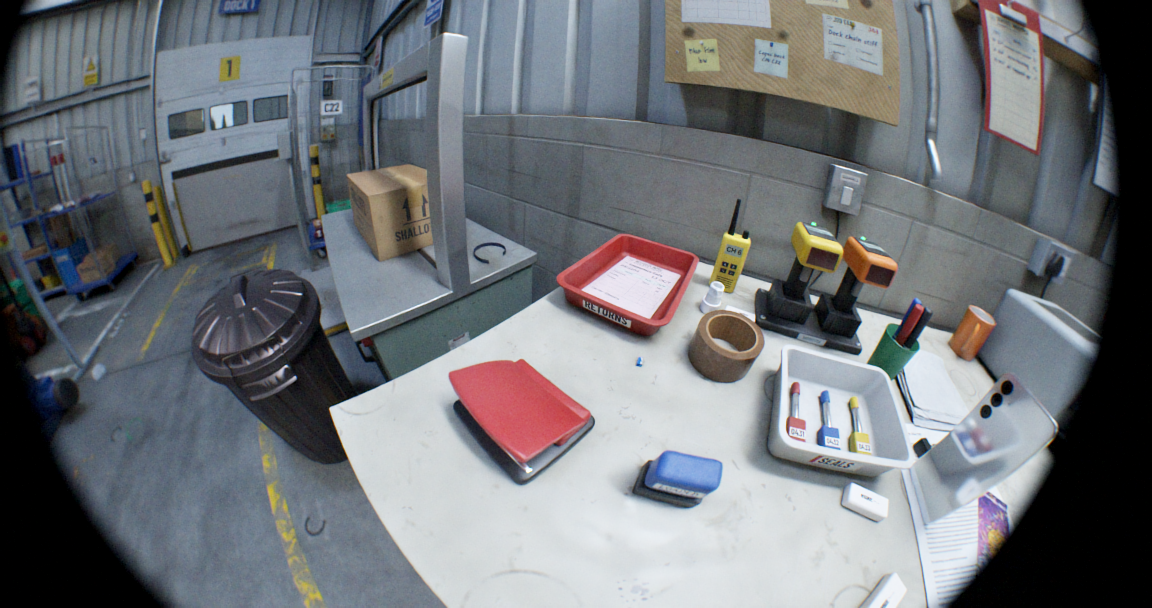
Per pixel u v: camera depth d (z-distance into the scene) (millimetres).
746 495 92
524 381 216
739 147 476
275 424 294
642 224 667
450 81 459
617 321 358
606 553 73
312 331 487
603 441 187
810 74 322
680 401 225
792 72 348
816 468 80
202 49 814
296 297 506
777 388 188
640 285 461
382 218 633
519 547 79
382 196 622
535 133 847
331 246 669
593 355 310
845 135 345
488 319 700
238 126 1519
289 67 1880
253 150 1755
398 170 896
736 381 235
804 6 281
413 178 780
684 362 284
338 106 1680
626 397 241
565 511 115
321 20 2055
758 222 471
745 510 78
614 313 355
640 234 676
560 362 297
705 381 247
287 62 1835
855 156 323
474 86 1112
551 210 863
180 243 936
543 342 331
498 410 166
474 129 1060
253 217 1801
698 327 292
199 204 1145
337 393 544
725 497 99
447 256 547
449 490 121
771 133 461
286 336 397
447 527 86
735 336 297
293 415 344
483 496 123
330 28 2203
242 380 229
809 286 376
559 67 807
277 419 302
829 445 89
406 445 154
